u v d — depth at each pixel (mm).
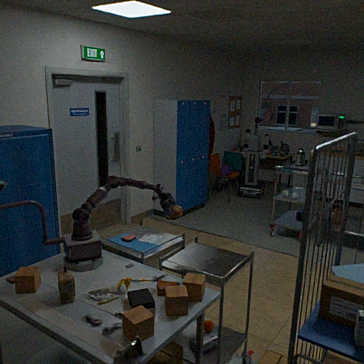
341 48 6392
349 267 1965
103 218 5149
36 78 3859
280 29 4625
